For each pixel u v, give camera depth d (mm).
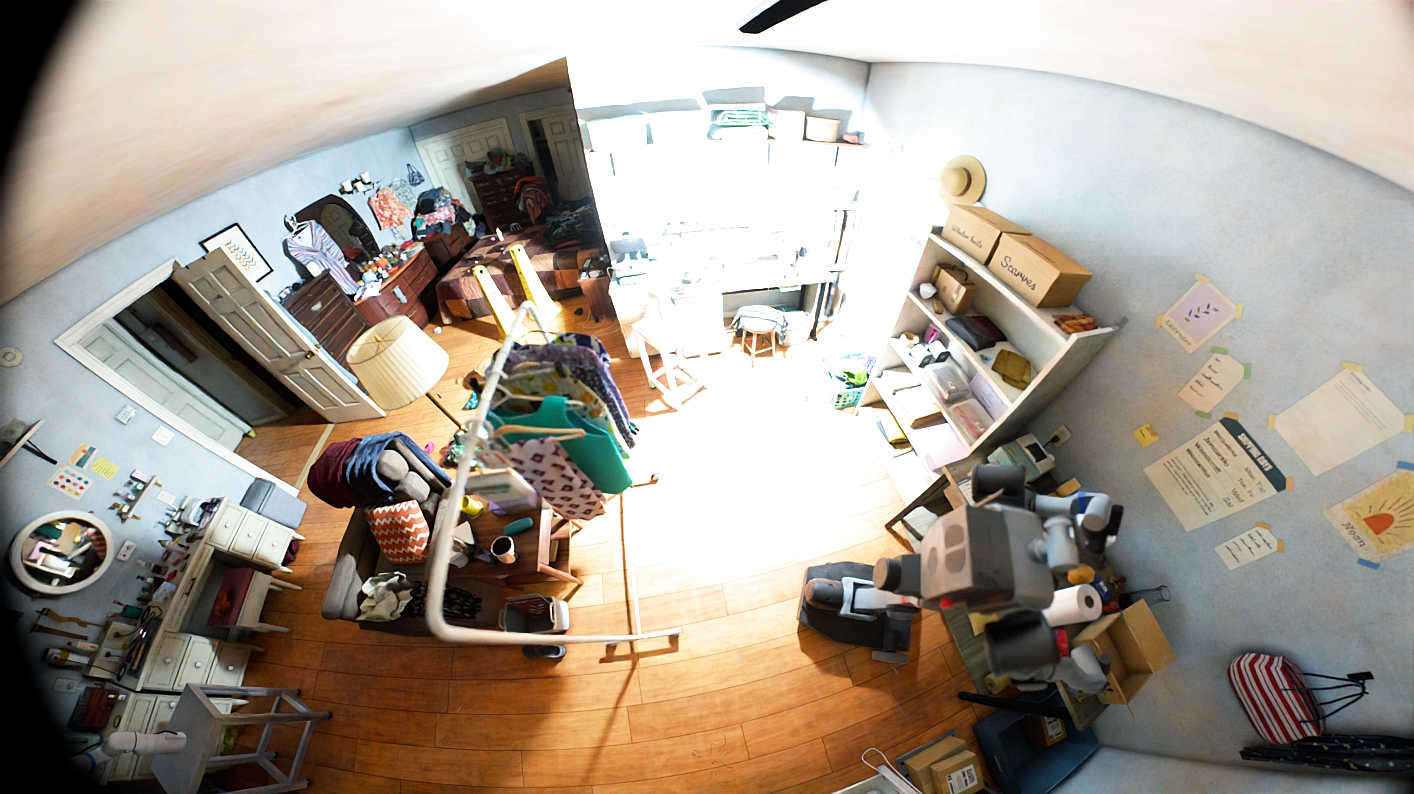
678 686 1346
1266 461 449
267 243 1464
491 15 557
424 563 1226
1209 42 205
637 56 1563
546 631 1313
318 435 2101
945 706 1240
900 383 2102
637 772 1034
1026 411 1227
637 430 1593
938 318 1531
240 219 1175
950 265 1594
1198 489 654
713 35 1308
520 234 3808
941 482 1399
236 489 1130
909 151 1823
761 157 2301
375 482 1000
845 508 2076
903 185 1983
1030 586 546
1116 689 587
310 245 1875
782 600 1681
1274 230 364
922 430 1868
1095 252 945
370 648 1138
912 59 1430
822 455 2354
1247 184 396
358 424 2254
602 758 1058
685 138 1883
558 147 4319
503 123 3718
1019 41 647
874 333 2785
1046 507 810
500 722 1082
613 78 1627
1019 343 1381
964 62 1172
